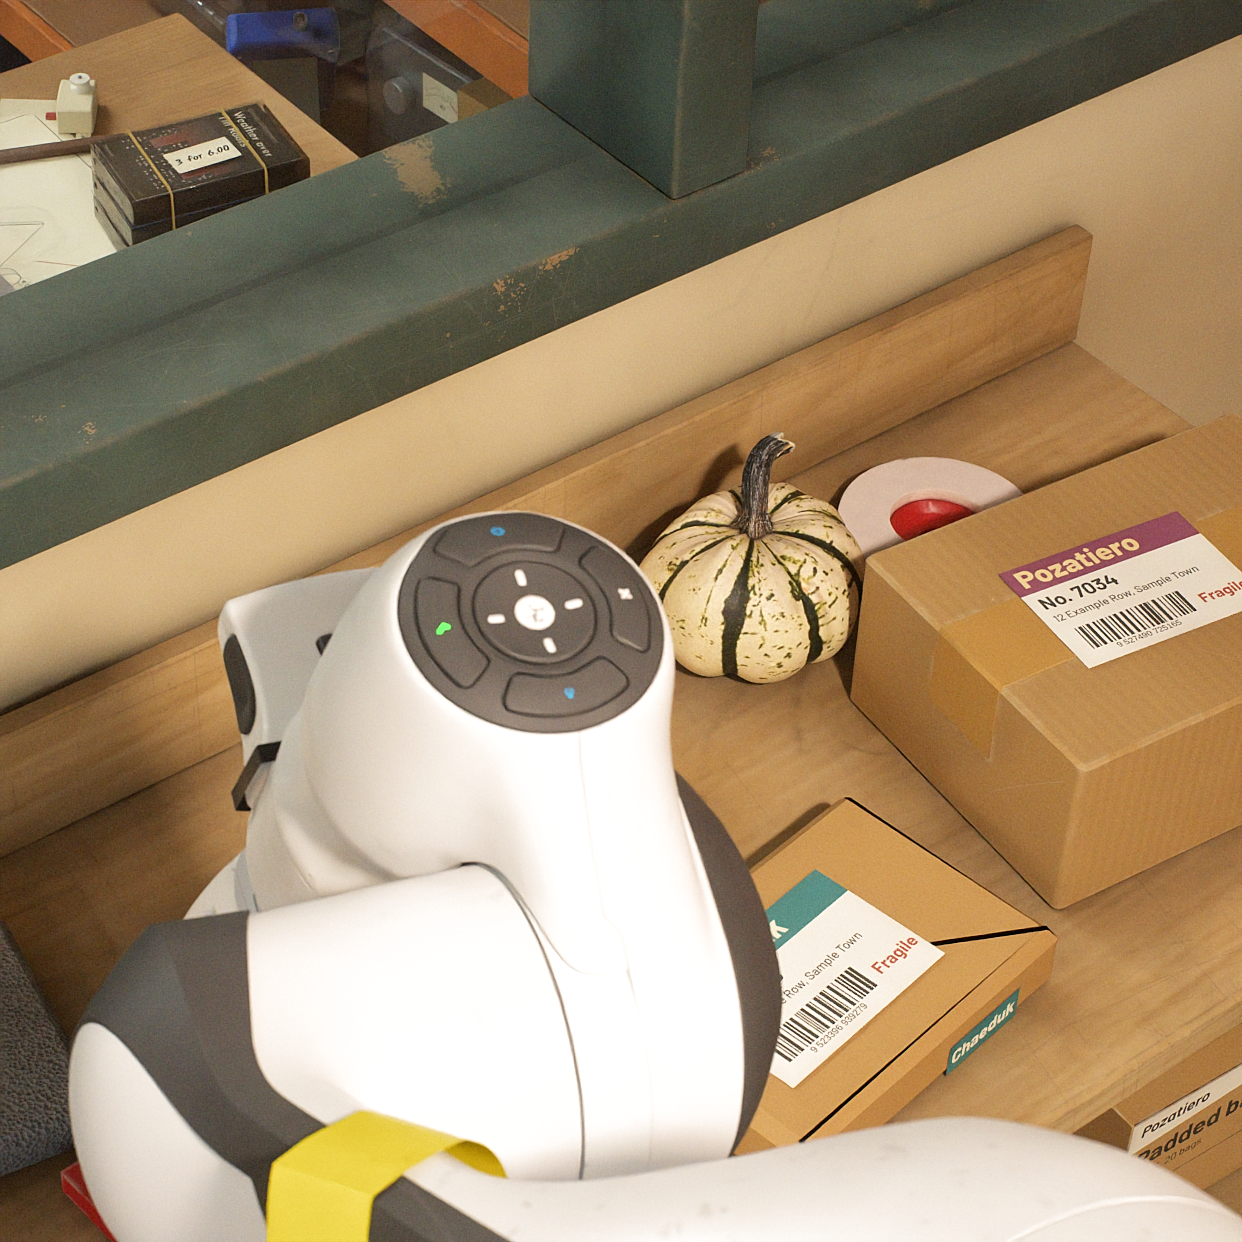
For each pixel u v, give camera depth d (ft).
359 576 3.070
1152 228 5.530
